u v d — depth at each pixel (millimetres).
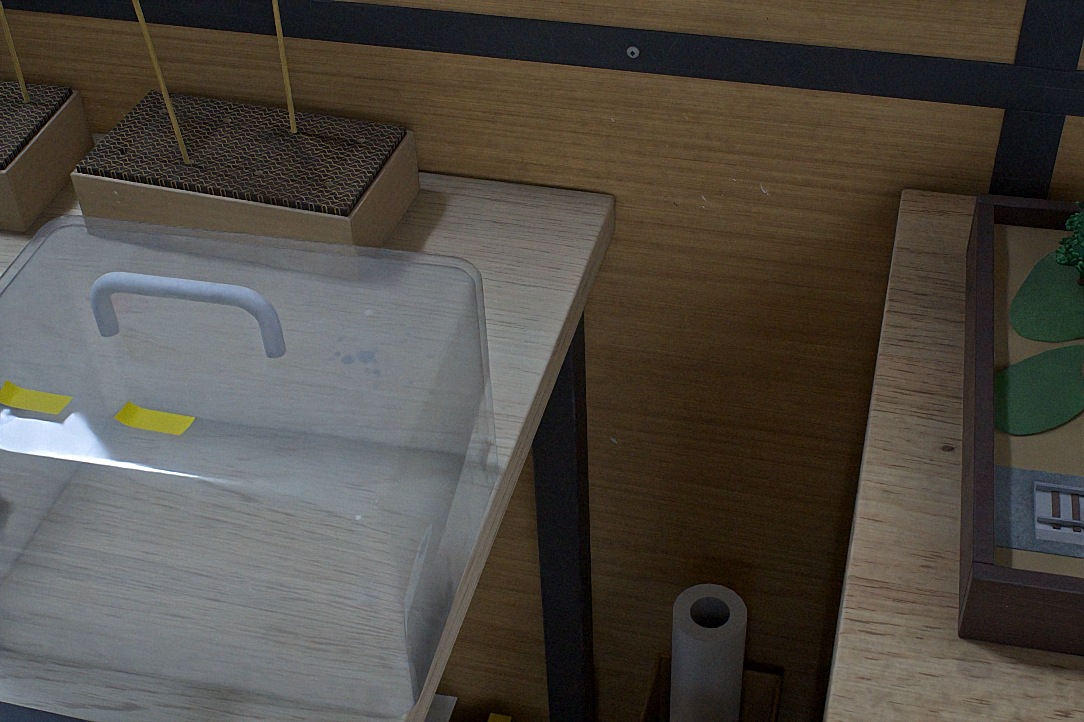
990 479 564
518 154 841
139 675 590
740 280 858
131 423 527
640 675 1140
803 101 769
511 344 738
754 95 774
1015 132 745
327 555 635
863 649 549
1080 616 528
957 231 745
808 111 772
